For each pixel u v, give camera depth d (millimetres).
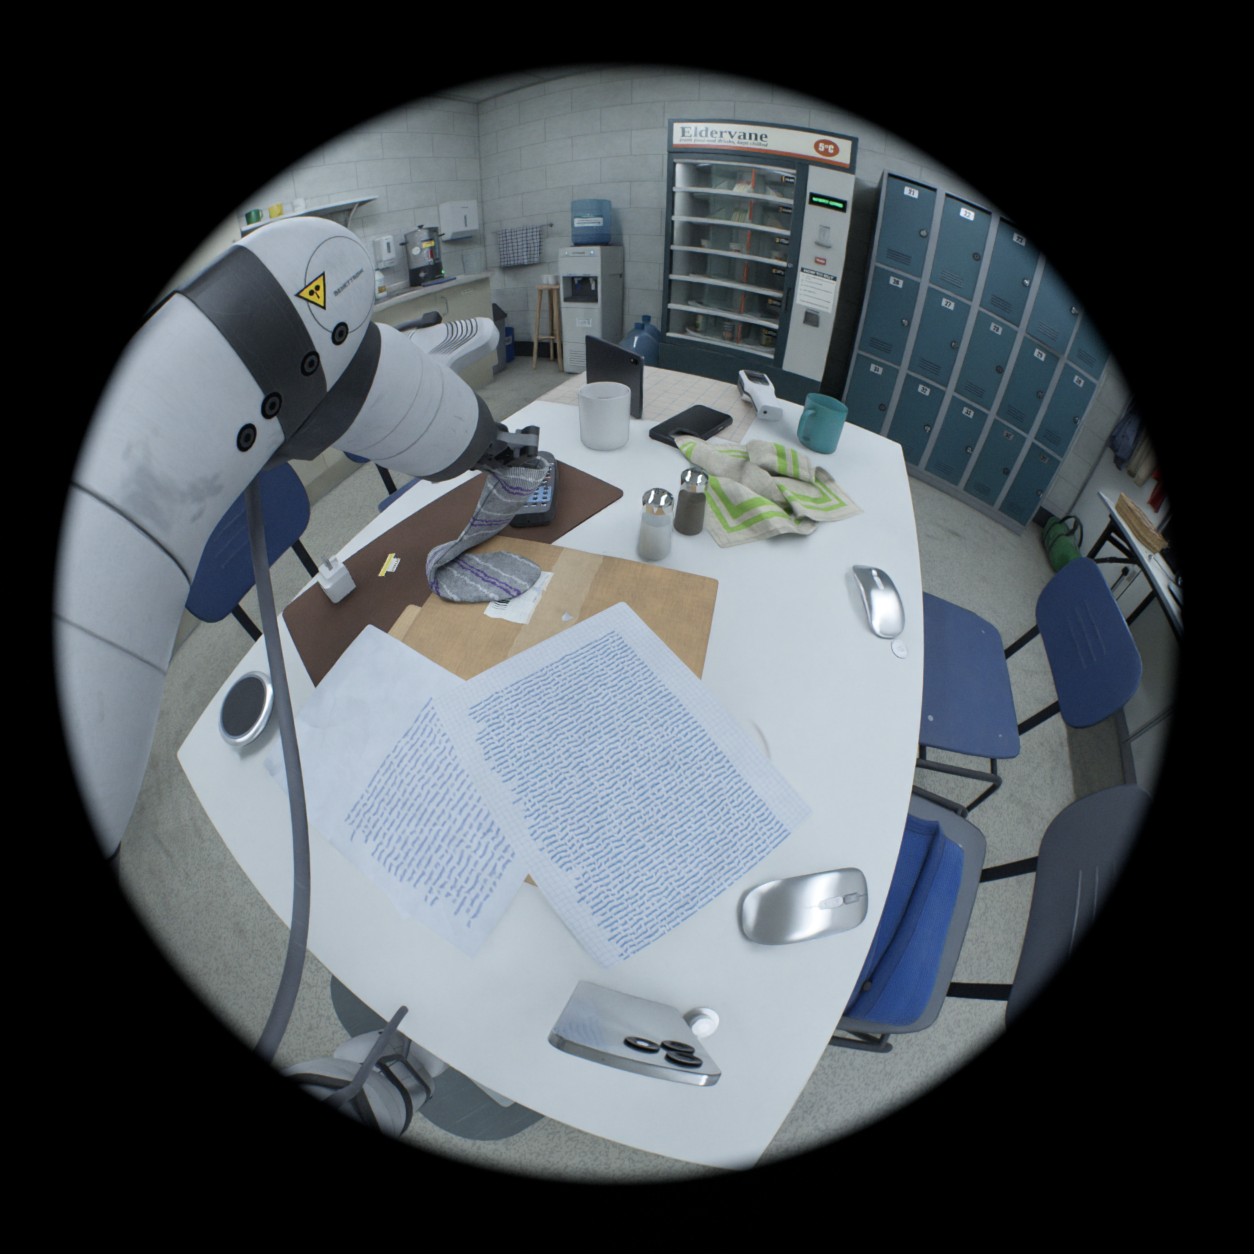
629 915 270
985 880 442
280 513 740
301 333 76
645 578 475
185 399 51
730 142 905
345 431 156
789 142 804
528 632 425
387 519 560
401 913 257
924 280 1198
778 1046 187
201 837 786
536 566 472
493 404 2473
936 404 1671
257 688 358
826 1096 448
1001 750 595
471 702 374
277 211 854
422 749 347
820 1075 498
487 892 276
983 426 1571
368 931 241
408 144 1185
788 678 402
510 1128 309
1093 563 491
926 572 1560
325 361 92
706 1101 159
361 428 160
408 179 1416
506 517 466
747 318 1644
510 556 482
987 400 1449
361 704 370
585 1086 172
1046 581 1589
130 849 647
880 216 1054
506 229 2172
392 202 1470
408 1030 189
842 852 292
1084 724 435
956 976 592
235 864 768
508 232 2184
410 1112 137
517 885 280
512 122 1379
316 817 295
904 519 580
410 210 1626
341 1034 526
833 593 473
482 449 276
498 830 307
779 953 243
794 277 1362
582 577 476
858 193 1189
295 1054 436
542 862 292
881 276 1320
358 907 253
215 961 537
